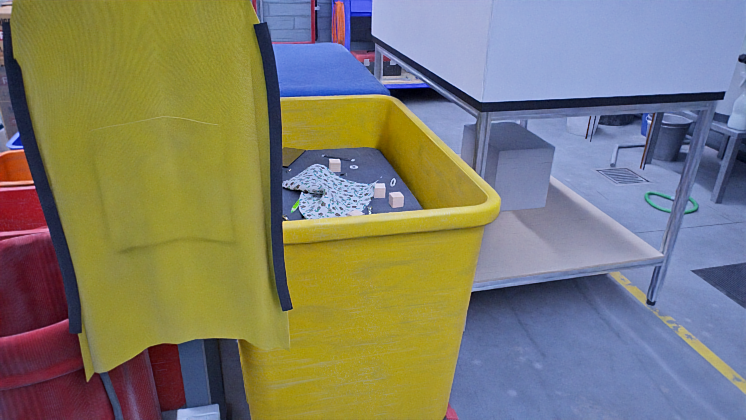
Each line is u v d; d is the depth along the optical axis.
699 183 3.350
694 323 2.112
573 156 3.697
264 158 0.843
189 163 0.811
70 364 0.995
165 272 0.855
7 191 1.489
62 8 0.692
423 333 1.279
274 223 0.874
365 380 1.305
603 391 1.778
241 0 0.738
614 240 2.196
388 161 1.922
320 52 2.549
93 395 1.071
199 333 0.921
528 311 2.147
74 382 1.031
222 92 0.775
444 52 1.825
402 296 1.212
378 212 1.463
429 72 1.982
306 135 1.879
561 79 1.646
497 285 1.945
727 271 2.448
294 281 1.126
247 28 0.760
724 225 2.859
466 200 1.309
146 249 0.843
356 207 1.482
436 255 1.181
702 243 2.679
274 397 1.262
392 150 1.872
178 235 0.845
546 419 1.667
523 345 1.967
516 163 2.309
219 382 1.551
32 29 0.689
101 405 1.088
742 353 1.966
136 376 1.177
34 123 0.747
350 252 1.125
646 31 1.654
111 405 1.100
